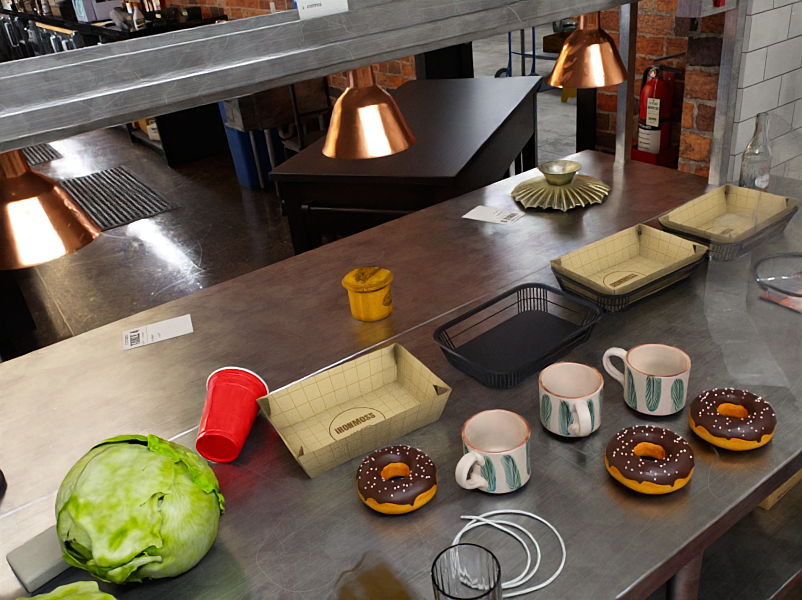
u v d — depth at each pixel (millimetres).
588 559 774
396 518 859
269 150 4593
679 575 936
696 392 1006
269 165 5036
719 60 1604
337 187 2257
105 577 772
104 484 756
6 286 3183
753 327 1134
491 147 2489
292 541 845
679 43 2440
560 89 6651
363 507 881
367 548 823
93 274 4019
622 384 1010
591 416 932
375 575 787
